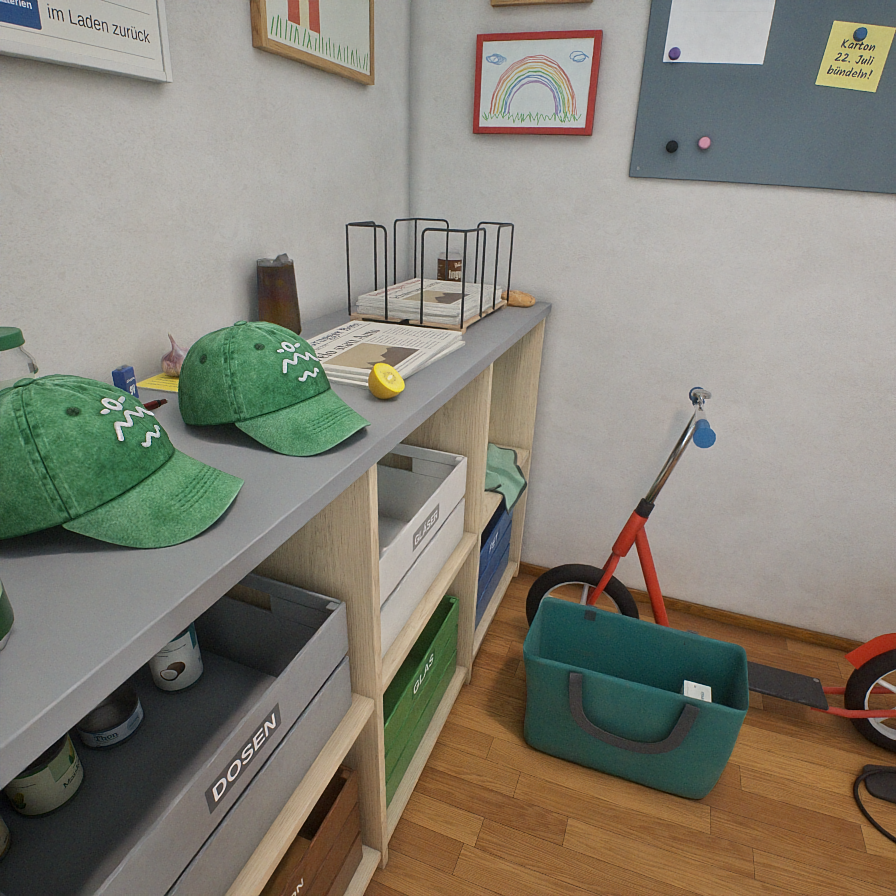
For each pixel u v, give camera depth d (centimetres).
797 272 129.8
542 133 135.8
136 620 37.6
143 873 46.2
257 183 99.2
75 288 71.3
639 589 178.0
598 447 164.6
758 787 121.3
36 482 41.0
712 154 125.8
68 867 59.7
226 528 48.2
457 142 145.7
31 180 63.3
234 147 92.3
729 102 120.7
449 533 115.0
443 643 126.4
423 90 143.5
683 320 143.1
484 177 146.8
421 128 147.5
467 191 149.7
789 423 143.3
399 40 134.7
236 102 90.6
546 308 146.1
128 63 69.7
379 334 105.2
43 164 64.2
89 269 72.6
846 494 144.7
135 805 66.9
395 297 120.8
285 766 67.1
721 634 165.9
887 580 149.1
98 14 64.5
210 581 42.4
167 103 78.4
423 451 119.7
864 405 135.3
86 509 42.7
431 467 120.6
